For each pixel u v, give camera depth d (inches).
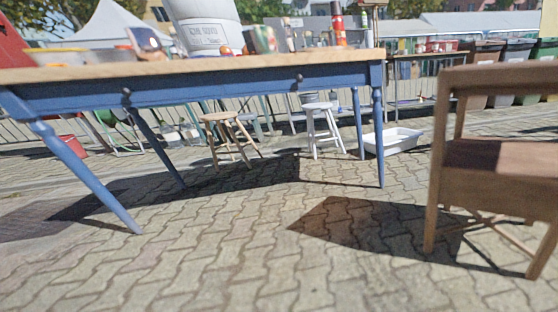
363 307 31.66
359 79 45.41
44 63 36.48
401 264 37.96
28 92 34.00
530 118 120.28
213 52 95.73
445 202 32.64
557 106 142.23
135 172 86.29
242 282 36.86
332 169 75.94
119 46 41.73
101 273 40.63
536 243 40.21
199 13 88.42
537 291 32.06
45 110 36.50
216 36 93.70
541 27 146.40
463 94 25.00
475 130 107.07
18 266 43.75
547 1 141.61
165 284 37.43
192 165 89.08
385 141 85.97
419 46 114.63
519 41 124.62
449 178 30.25
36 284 39.28
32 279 40.39
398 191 59.88
